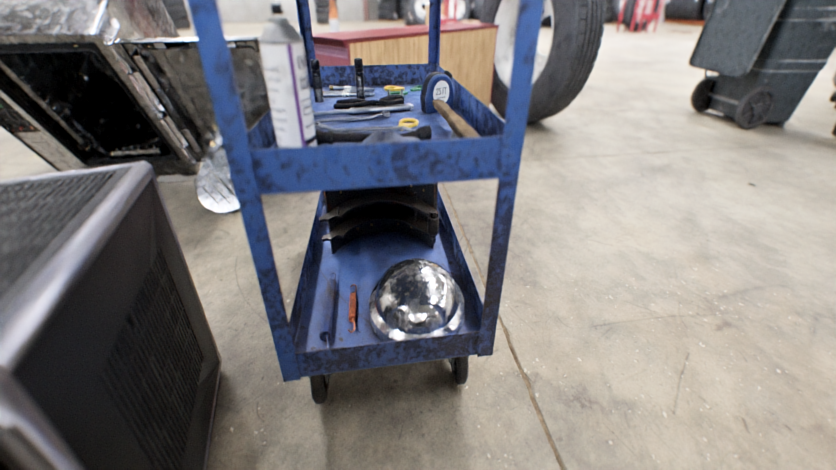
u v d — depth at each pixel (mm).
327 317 755
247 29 11810
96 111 1727
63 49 1179
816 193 1602
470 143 502
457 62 2148
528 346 899
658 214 1451
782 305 1015
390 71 1105
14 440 283
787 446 694
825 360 860
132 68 1282
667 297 1045
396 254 989
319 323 777
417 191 986
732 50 2329
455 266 943
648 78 3999
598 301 1032
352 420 742
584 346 898
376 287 820
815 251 1232
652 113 2754
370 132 718
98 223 440
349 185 505
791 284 1090
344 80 1098
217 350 813
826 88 3502
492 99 2667
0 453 292
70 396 342
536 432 719
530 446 697
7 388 277
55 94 1503
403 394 790
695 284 1092
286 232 1350
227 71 415
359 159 490
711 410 756
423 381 817
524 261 1193
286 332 608
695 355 873
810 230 1345
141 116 1813
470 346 696
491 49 2397
